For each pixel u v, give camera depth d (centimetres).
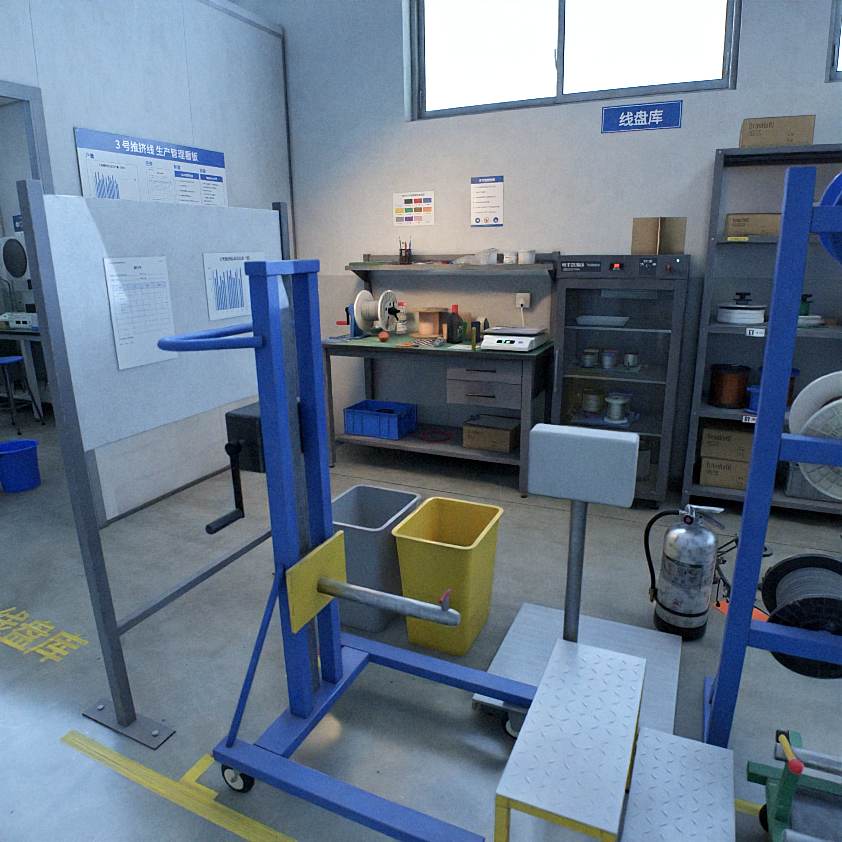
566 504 326.4
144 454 326.6
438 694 186.5
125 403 163.1
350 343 359.8
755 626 139.0
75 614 230.0
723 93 297.5
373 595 144.9
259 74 375.6
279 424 133.4
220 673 197.0
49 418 522.6
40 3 246.3
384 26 362.0
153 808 146.3
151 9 297.5
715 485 313.9
